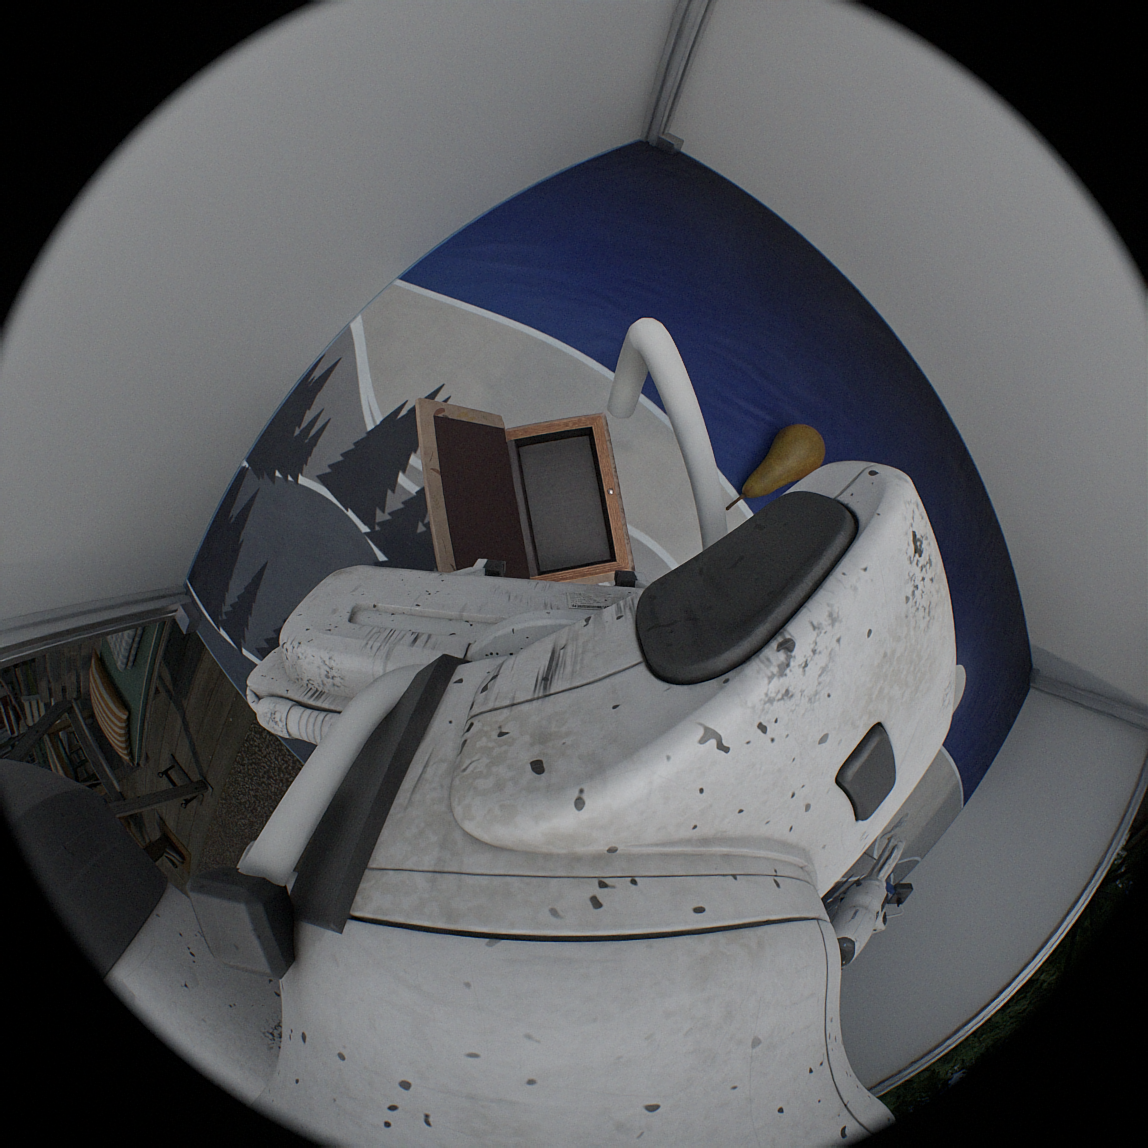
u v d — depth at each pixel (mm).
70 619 162
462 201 385
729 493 503
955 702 580
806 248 481
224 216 128
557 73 197
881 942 506
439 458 334
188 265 137
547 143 353
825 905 605
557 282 463
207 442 346
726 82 217
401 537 477
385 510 472
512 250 453
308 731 83
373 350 451
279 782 1304
